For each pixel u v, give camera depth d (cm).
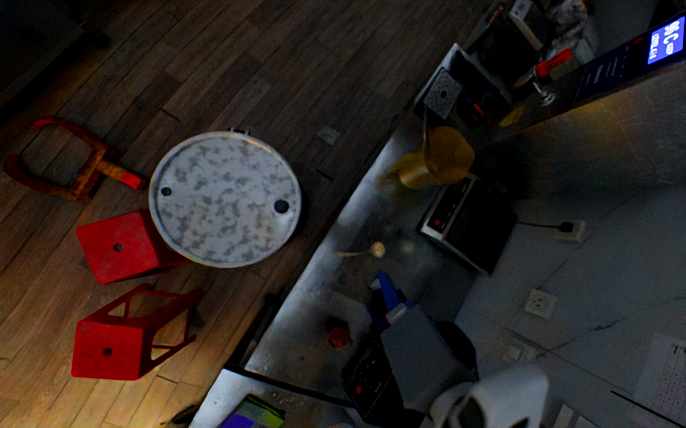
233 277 130.3
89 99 98.2
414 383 18.5
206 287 124.7
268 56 133.3
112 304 86.8
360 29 156.1
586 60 106.8
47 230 93.1
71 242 97.6
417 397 17.6
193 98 118.6
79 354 71.3
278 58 135.7
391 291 29.5
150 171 111.9
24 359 89.5
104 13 97.7
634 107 39.5
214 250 69.9
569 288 67.7
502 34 131.9
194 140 65.2
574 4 130.8
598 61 47.6
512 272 89.9
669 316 44.3
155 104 111.1
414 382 18.6
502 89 156.9
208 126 122.5
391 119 168.1
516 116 68.1
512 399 13.0
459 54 94.2
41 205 91.7
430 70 180.5
